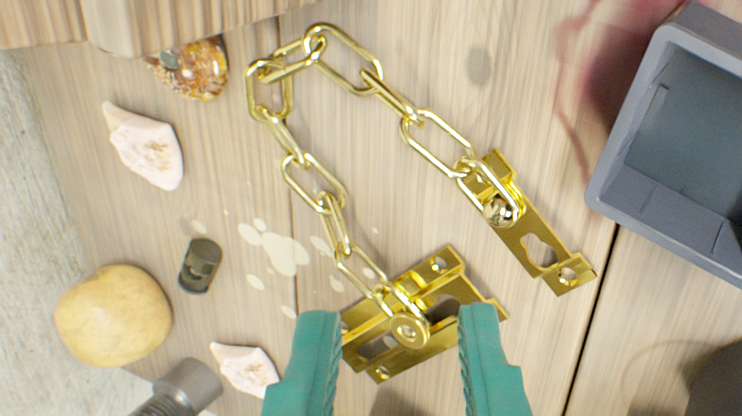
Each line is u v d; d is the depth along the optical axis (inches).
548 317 10.35
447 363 11.79
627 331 9.92
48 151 13.70
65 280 15.16
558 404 11.31
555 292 9.88
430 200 10.00
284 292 12.43
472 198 9.16
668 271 9.11
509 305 10.52
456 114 9.05
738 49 6.35
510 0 7.95
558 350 10.64
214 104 10.60
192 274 12.51
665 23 6.29
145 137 10.88
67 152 12.63
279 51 9.12
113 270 12.93
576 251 9.50
